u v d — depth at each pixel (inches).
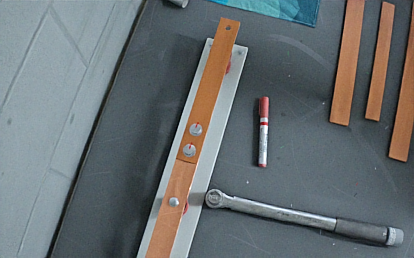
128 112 33.00
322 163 31.80
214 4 35.84
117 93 33.47
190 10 35.67
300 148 32.14
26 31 20.12
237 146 32.20
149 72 33.99
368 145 32.20
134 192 31.19
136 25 35.37
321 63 34.22
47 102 24.55
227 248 30.01
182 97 33.35
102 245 30.05
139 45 34.71
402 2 36.07
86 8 26.10
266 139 31.84
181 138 31.90
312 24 35.22
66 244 30.05
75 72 27.30
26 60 20.92
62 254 29.83
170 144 32.25
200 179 31.00
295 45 34.69
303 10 35.64
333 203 30.92
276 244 30.08
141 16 35.66
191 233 29.87
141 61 34.28
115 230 30.37
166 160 31.89
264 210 29.88
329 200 30.98
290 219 29.72
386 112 32.99
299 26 35.22
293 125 32.68
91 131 33.26
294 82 33.72
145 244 29.63
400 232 29.06
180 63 34.21
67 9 23.67
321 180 31.42
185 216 30.22
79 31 26.12
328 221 29.53
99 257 29.80
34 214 26.58
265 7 35.71
